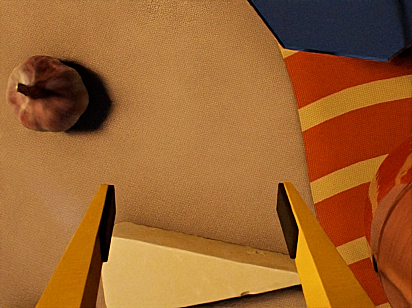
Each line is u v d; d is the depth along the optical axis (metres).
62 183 0.445
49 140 0.439
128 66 0.412
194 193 0.421
